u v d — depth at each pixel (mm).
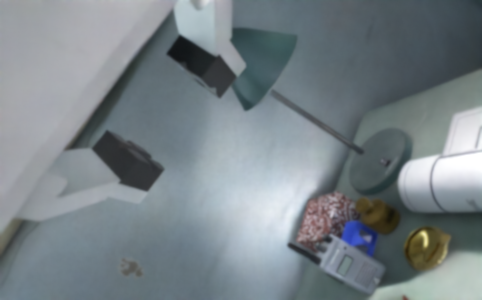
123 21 70
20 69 61
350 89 960
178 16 111
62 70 66
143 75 748
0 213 74
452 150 597
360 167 753
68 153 110
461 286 461
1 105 62
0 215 74
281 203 827
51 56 63
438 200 501
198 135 774
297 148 867
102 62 71
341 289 650
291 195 840
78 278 644
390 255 594
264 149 832
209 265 740
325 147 900
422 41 1102
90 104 76
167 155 741
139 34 74
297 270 816
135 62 746
